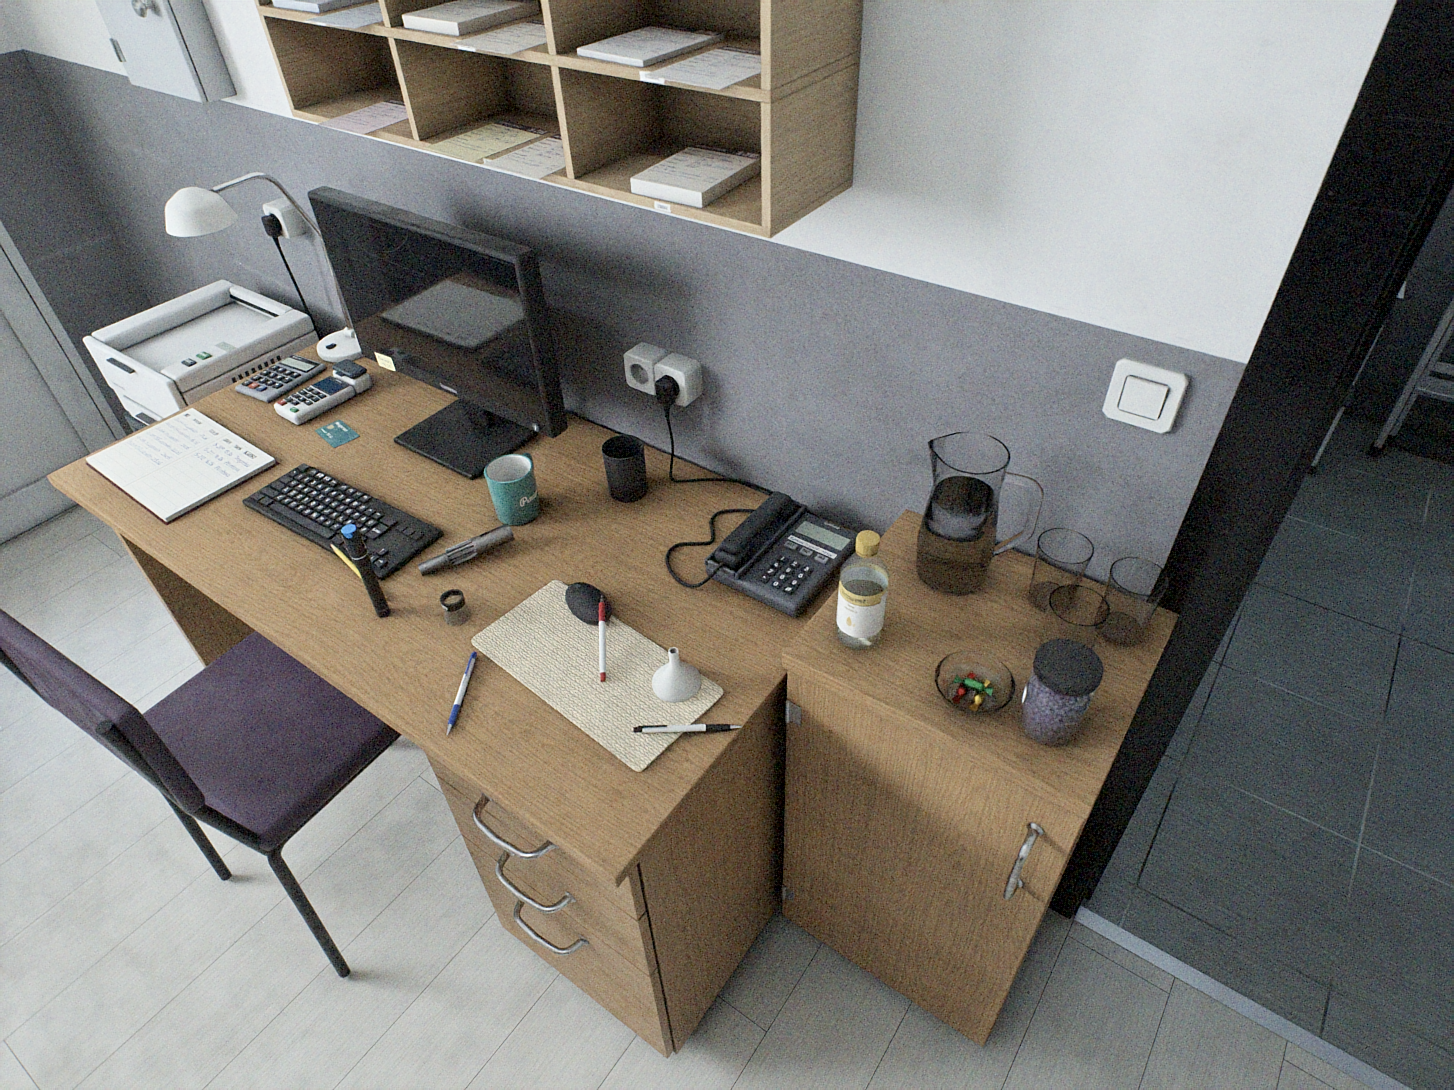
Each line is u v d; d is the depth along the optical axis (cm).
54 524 273.1
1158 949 167.5
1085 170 95.5
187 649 232.5
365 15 123.9
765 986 164.8
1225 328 96.3
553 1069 155.4
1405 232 81.1
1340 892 174.9
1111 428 110.7
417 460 164.8
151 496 156.9
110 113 219.7
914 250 112.7
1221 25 81.7
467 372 154.3
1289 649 221.5
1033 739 104.1
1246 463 101.7
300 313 205.1
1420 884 175.6
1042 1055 154.8
